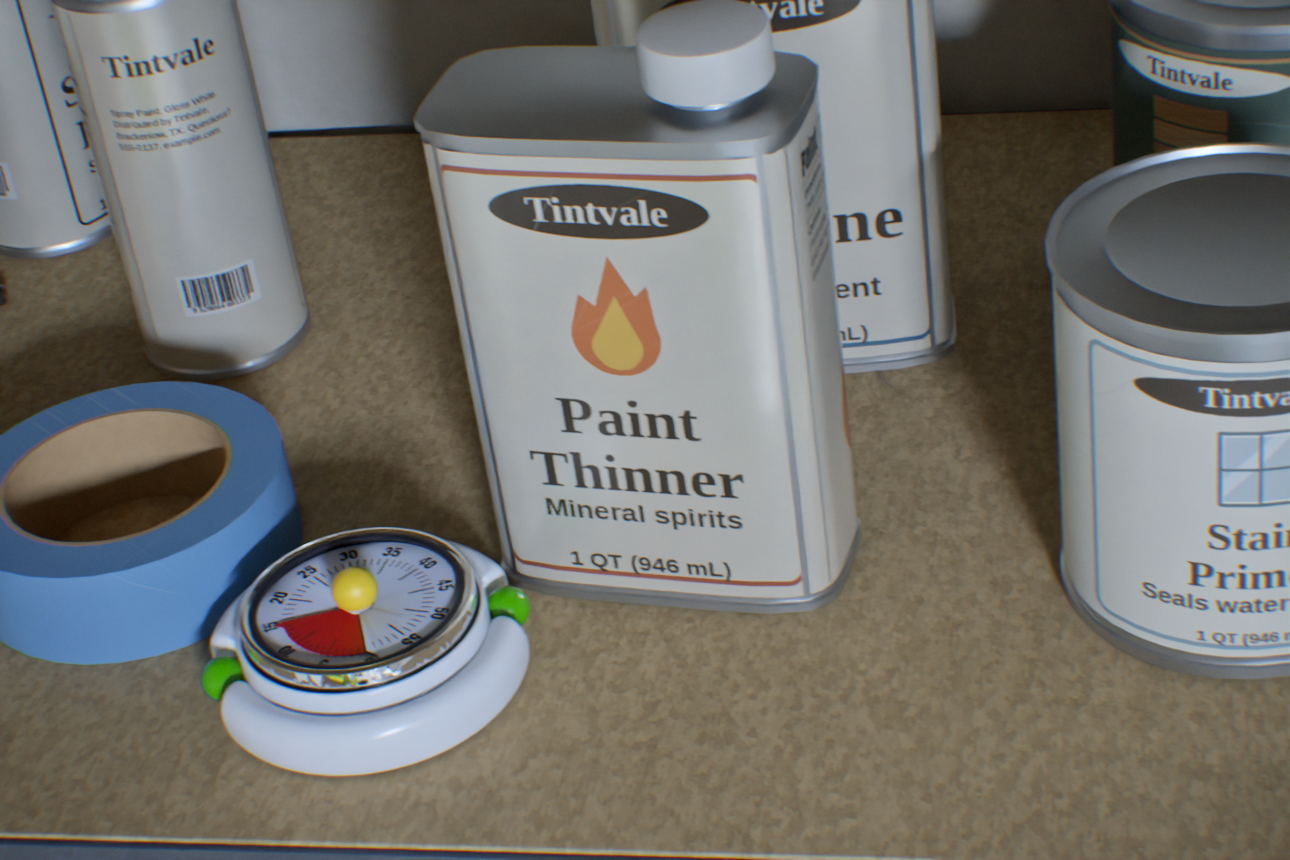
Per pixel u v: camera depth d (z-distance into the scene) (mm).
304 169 1100
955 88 1078
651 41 717
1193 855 690
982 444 863
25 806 771
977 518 829
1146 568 740
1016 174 1016
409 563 801
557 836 729
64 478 885
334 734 751
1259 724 730
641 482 786
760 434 763
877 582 808
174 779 772
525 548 818
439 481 887
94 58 893
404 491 885
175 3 883
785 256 730
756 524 783
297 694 760
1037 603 789
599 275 745
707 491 780
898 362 908
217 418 873
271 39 1122
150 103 899
